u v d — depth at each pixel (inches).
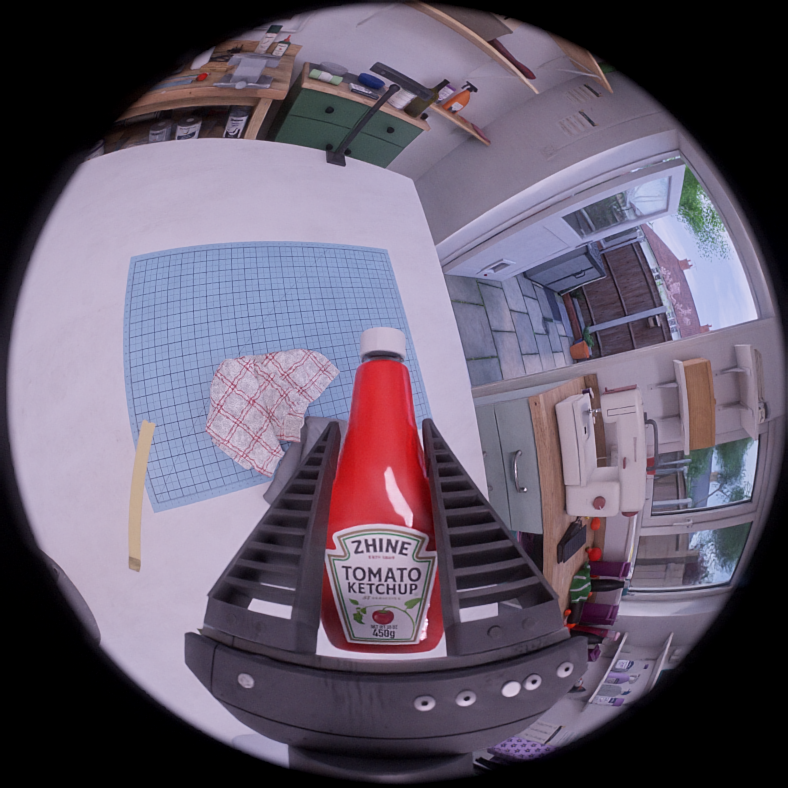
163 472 11.93
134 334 11.58
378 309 23.53
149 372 12.19
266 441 15.46
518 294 108.50
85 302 8.72
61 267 6.34
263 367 16.11
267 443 15.48
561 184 38.50
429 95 14.28
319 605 3.37
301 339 19.00
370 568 4.99
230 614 2.30
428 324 27.07
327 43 14.73
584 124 24.59
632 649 23.86
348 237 22.94
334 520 5.25
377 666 2.20
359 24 10.80
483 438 35.56
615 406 24.37
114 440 10.09
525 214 50.72
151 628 7.46
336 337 20.72
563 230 57.07
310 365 18.60
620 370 36.01
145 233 11.71
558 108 26.52
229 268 16.12
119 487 9.72
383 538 5.15
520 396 34.09
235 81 9.28
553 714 17.79
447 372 27.54
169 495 11.87
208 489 13.57
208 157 14.48
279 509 4.03
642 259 112.26
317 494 4.34
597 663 26.95
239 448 14.97
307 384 17.33
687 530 26.00
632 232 109.66
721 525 18.46
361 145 34.65
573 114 24.91
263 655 1.98
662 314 110.35
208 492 13.53
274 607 14.01
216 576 12.37
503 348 91.26
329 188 22.43
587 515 26.65
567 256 97.11
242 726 6.47
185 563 11.33
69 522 5.94
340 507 5.34
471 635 2.29
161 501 11.42
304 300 19.51
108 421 9.96
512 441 32.01
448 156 53.35
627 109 14.38
